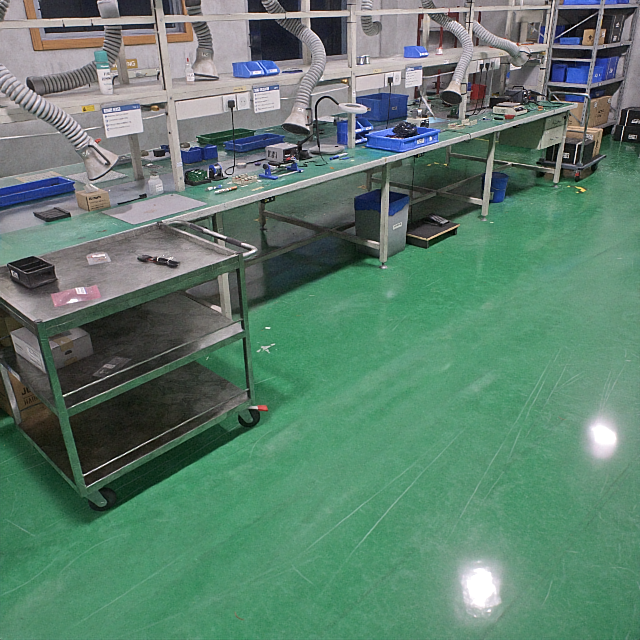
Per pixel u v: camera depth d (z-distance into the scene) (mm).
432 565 2047
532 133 5657
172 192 3244
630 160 7131
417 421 2752
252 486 2396
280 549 2117
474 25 4818
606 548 2099
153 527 2216
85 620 1883
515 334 3455
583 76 7446
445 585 1976
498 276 4187
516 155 7452
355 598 1938
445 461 2509
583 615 1872
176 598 1948
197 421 2507
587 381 3019
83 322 1966
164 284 2145
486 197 5156
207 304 3475
